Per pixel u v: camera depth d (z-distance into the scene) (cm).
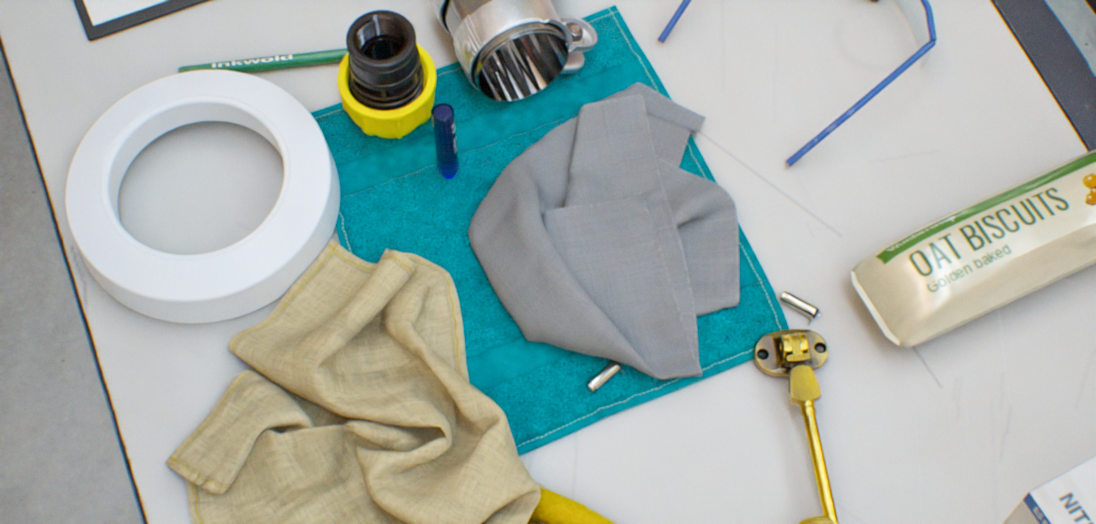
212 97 110.2
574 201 108.5
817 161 112.6
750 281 108.0
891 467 102.5
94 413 182.5
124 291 105.3
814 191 111.6
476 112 114.0
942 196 111.4
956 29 117.7
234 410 102.5
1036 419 103.9
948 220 103.9
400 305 104.0
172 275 104.6
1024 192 104.8
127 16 117.8
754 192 111.5
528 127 113.4
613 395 104.2
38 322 187.6
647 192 110.1
